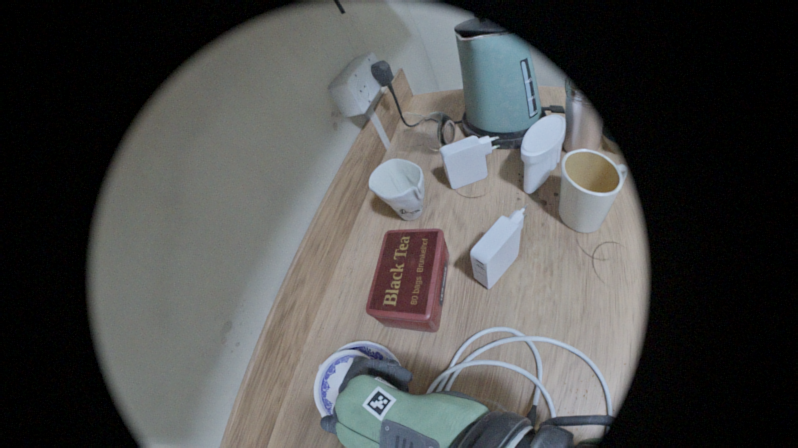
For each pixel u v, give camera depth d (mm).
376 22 458
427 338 340
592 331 245
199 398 272
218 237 281
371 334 378
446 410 135
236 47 231
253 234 323
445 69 759
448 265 368
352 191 473
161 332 230
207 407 282
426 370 321
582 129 291
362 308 404
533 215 344
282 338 375
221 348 299
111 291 179
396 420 146
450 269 369
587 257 282
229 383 312
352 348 363
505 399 264
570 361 246
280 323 369
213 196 266
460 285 352
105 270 172
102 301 171
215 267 283
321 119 389
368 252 448
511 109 353
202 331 275
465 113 480
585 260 282
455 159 373
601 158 242
